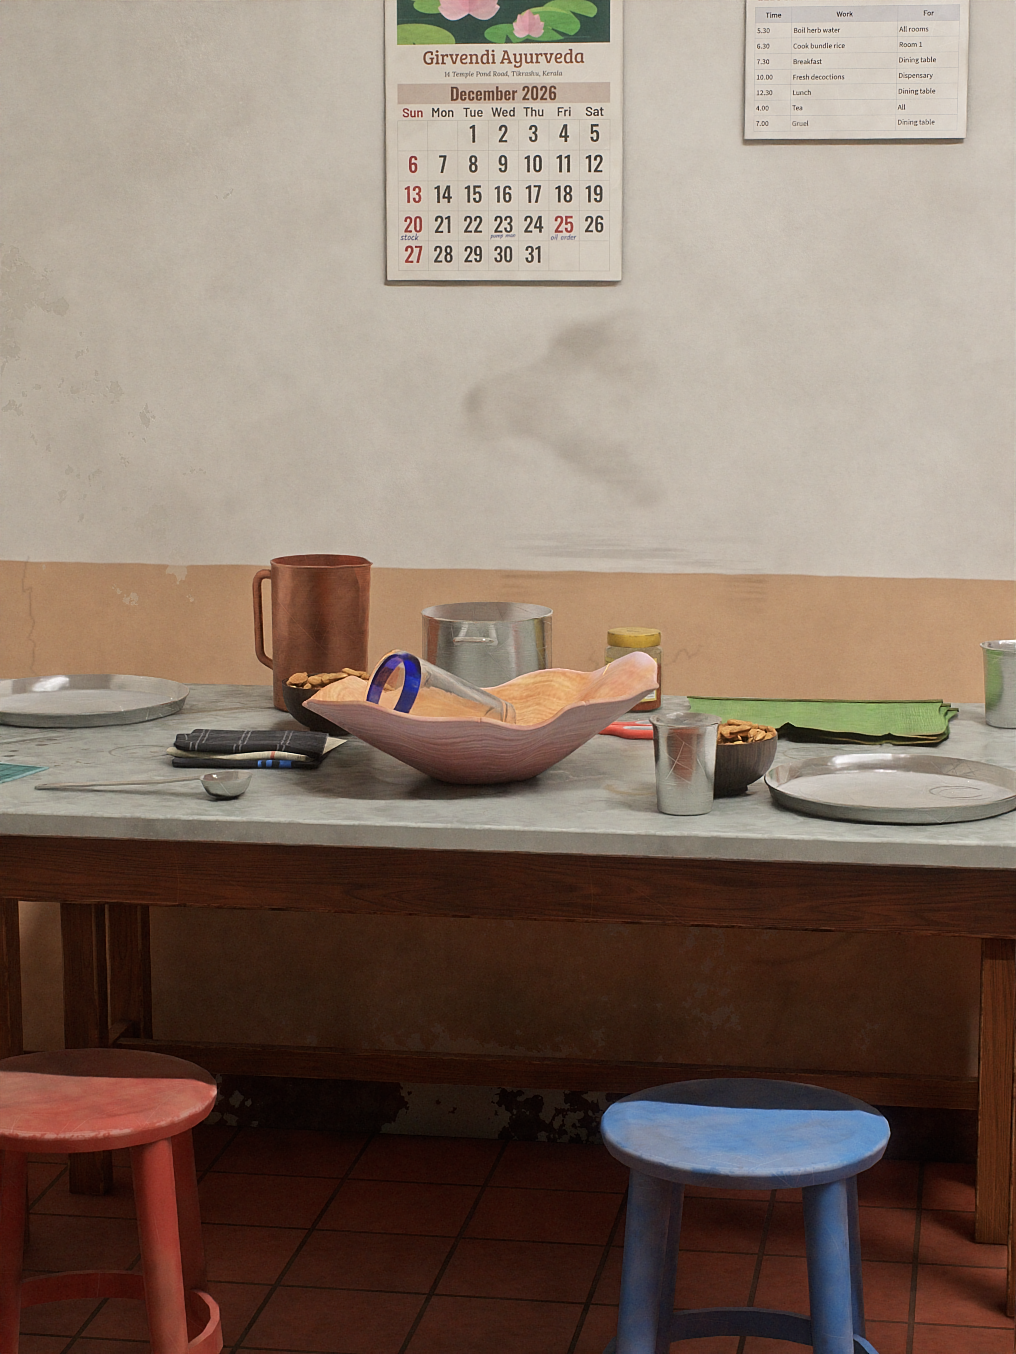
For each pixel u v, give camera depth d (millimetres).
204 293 4071
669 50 3909
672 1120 2902
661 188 3942
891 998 4085
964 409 3927
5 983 3691
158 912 4242
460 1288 3650
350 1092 4242
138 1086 3018
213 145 4033
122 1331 3518
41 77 4056
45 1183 4037
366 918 4191
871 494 3967
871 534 3977
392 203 3997
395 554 4091
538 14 3923
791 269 3932
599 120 3933
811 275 3929
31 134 4072
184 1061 3107
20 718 3388
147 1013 4179
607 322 3985
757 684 4039
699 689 4053
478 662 3380
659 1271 2847
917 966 4071
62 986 4287
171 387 4102
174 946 4247
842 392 3950
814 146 3899
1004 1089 3753
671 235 3951
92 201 4075
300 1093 4255
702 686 4052
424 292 4020
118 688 3632
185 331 4085
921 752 3227
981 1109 3762
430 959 4186
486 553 4069
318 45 3985
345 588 3448
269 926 4218
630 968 4140
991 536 3950
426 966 4189
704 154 3925
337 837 2897
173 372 4098
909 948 4068
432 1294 3631
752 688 4041
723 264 3946
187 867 2998
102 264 4088
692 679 4052
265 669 4152
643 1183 2829
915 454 3948
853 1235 2995
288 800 2990
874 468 3960
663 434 3999
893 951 4073
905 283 3911
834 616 4005
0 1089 3008
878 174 3892
